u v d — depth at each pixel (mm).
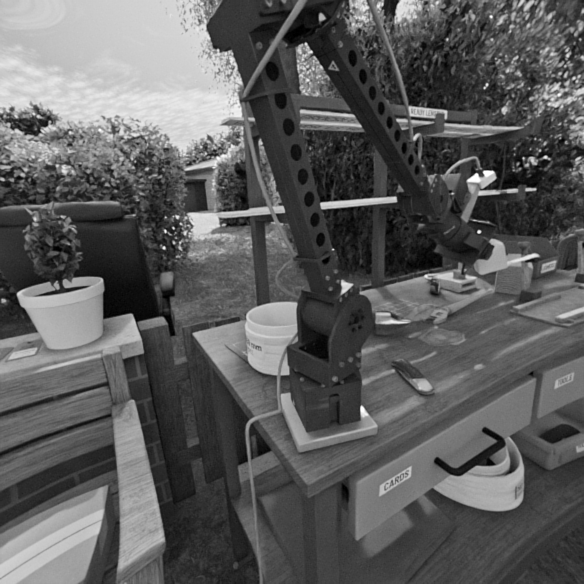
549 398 745
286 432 489
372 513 509
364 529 508
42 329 930
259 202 876
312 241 406
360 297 454
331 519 486
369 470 493
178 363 1156
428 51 3705
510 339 729
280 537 856
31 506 984
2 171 3297
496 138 1149
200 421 1226
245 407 565
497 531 875
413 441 544
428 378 603
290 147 357
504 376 594
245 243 7700
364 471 492
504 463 935
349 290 445
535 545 883
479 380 586
